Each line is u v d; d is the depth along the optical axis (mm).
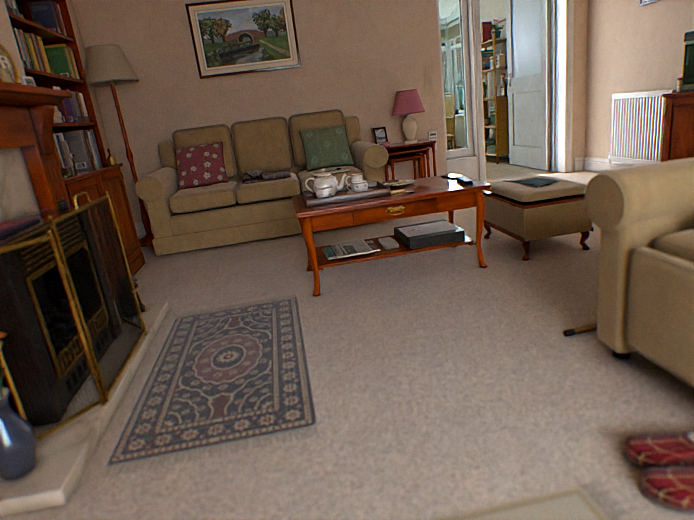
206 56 4127
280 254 3304
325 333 2032
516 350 1708
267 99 4313
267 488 1215
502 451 1237
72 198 2471
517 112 5609
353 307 2262
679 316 1229
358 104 4441
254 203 3667
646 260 1316
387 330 1987
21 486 1259
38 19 2844
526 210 2495
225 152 4052
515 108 5639
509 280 2343
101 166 3218
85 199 2635
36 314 1515
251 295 2592
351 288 2506
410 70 4425
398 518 1077
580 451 1202
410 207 2421
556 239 2867
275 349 1935
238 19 4083
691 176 1368
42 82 2815
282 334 2061
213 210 3609
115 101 3853
